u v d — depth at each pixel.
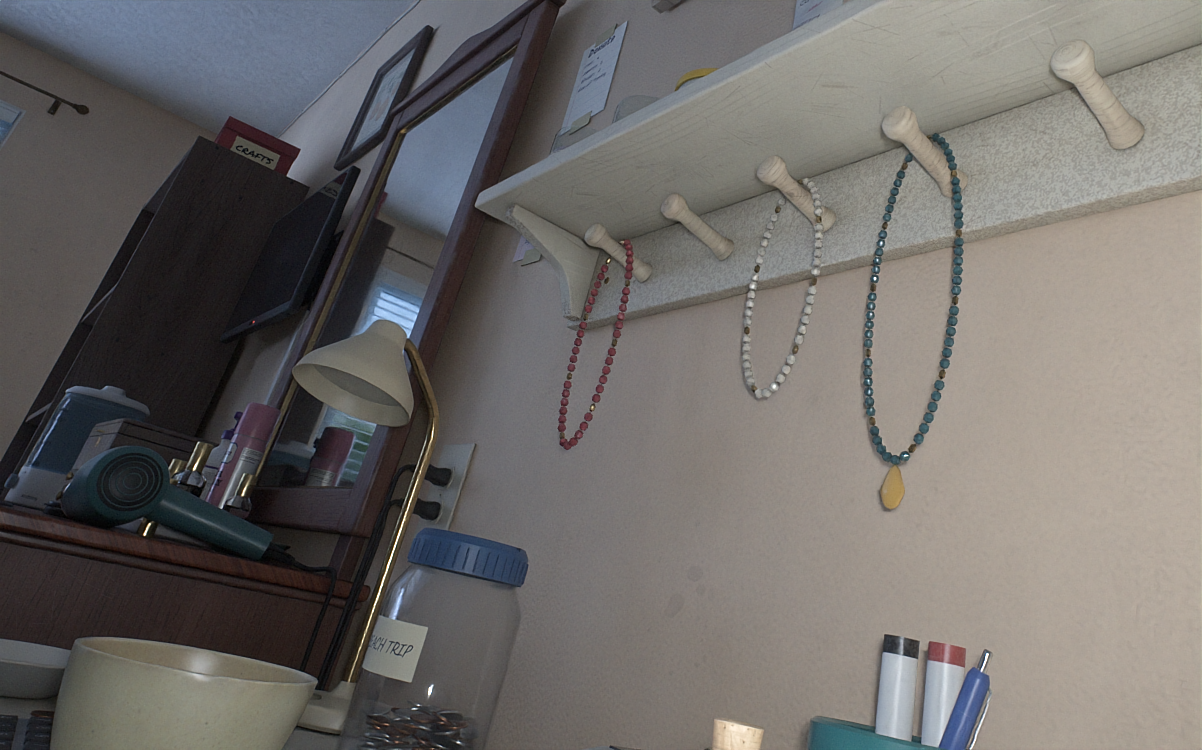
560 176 0.817
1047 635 0.438
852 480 0.574
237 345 2.288
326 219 1.762
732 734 0.243
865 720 0.492
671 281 0.815
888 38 0.555
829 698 0.515
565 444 0.753
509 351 1.048
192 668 0.412
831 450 0.599
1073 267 0.521
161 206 2.136
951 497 0.514
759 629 0.577
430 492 1.027
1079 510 0.454
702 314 0.784
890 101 0.613
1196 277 0.462
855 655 0.515
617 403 0.823
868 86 0.603
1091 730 0.405
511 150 1.361
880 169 0.664
